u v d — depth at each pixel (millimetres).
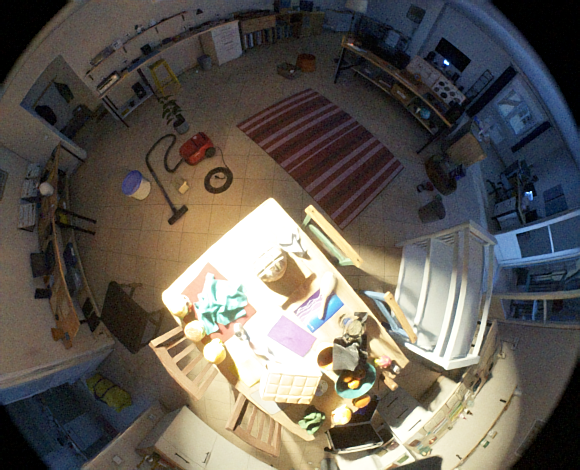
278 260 849
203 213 1781
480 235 802
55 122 1295
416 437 723
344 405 812
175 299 841
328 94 2081
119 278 1660
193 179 1841
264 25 1803
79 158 1776
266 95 2055
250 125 1952
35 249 838
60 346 712
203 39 1697
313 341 903
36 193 896
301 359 887
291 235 957
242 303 927
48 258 897
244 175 1847
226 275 955
